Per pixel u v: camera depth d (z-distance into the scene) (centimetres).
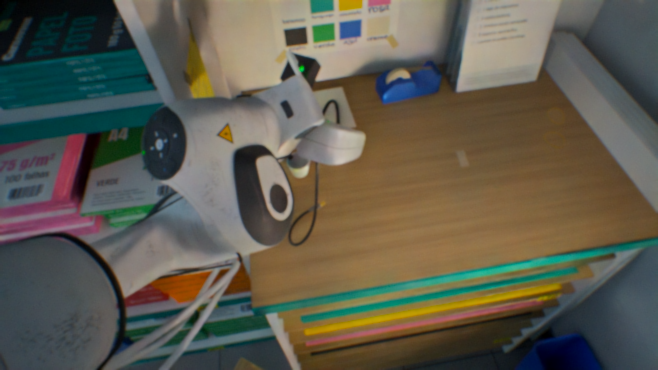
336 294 71.0
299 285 72.3
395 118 96.8
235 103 43.6
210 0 85.5
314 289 71.7
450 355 140.3
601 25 104.0
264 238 41.2
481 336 125.0
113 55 52.2
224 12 88.1
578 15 104.3
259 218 40.1
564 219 78.3
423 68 100.8
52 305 22.7
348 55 102.3
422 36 101.4
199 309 113.7
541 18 91.2
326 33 96.2
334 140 52.3
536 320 124.2
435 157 89.0
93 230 81.3
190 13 72.5
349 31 96.8
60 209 75.1
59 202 73.1
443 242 76.3
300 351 105.7
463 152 89.5
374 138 93.1
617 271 111.6
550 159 87.4
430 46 104.3
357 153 56.6
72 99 56.4
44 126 55.3
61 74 53.1
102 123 56.5
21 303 21.6
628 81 98.4
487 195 82.4
